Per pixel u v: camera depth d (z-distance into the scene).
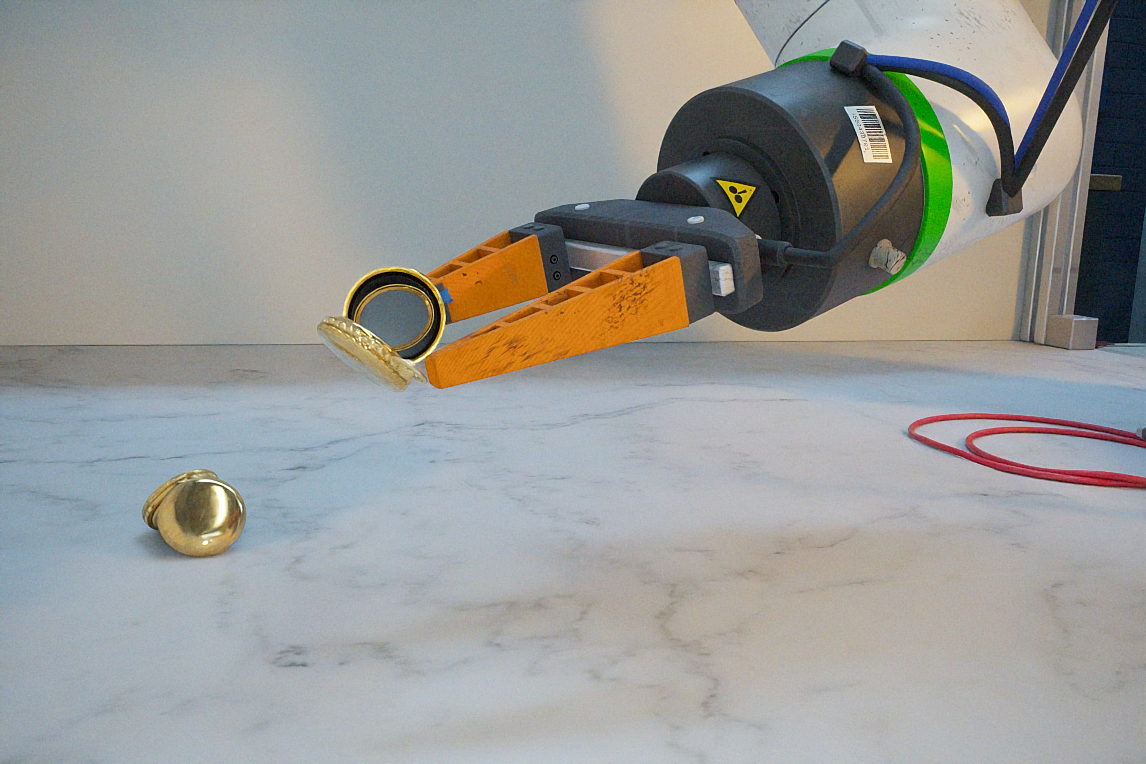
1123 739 0.314
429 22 1.006
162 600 0.386
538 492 0.543
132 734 0.293
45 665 0.332
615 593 0.410
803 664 0.354
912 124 0.380
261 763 0.281
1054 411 0.834
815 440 0.687
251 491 0.525
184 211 0.967
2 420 0.653
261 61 0.965
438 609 0.387
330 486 0.539
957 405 0.842
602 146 1.079
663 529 0.491
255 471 0.561
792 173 0.396
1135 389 0.955
